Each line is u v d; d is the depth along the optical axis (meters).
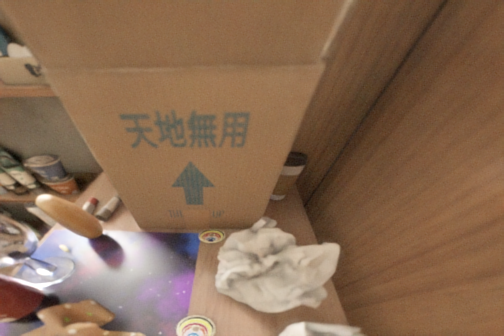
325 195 0.393
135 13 0.125
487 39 0.160
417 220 0.206
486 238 0.152
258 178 0.256
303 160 0.335
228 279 0.211
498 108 0.151
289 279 0.195
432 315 0.185
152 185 0.272
